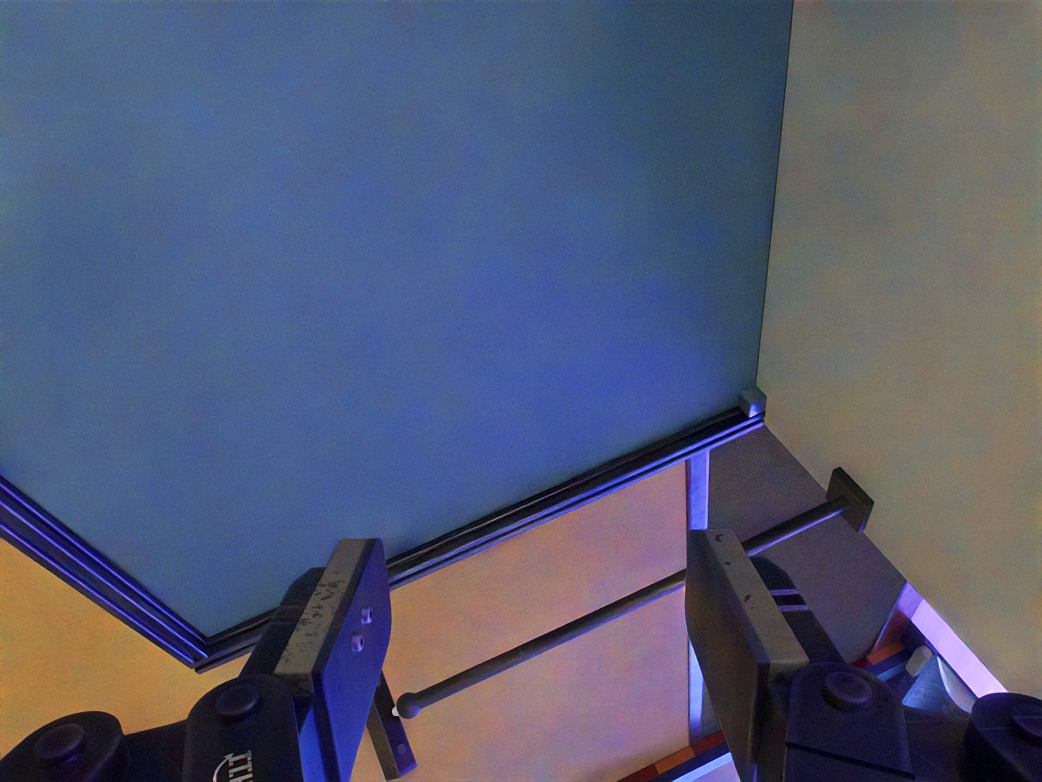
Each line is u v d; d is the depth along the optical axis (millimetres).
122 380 568
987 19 409
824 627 2073
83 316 520
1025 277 457
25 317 504
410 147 527
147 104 442
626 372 798
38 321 509
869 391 678
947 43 442
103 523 662
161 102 444
